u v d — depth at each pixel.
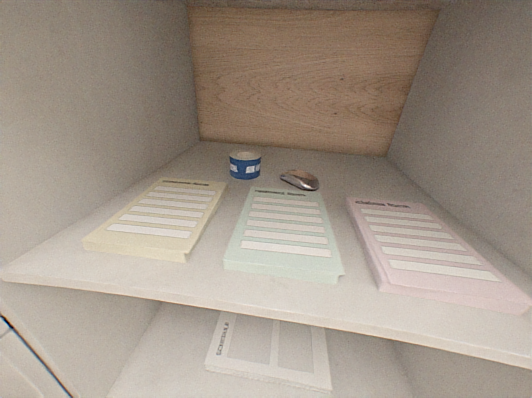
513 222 0.331
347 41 0.610
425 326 0.233
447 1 0.514
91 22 0.351
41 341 0.331
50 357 0.347
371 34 0.597
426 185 0.524
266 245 0.298
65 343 0.367
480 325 0.240
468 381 0.382
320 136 0.744
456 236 0.340
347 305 0.248
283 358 0.526
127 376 0.505
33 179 0.292
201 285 0.261
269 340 0.560
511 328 0.241
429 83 0.560
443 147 0.483
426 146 0.541
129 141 0.451
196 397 0.477
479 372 0.365
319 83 0.668
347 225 0.385
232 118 0.753
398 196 0.494
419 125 0.579
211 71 0.691
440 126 0.501
